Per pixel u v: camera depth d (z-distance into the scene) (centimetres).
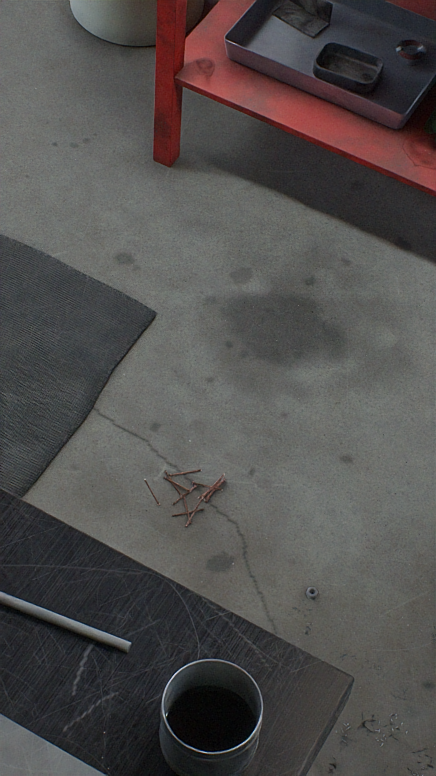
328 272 252.8
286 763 106.9
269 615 214.0
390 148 240.9
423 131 243.6
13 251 250.6
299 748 107.6
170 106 253.1
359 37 255.7
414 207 262.8
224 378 238.3
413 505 226.3
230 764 103.1
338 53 251.8
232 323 245.0
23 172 262.3
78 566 115.2
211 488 224.8
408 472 229.8
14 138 267.1
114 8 275.6
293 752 107.4
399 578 218.8
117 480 225.9
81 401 233.5
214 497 225.1
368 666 210.2
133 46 283.2
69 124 269.9
